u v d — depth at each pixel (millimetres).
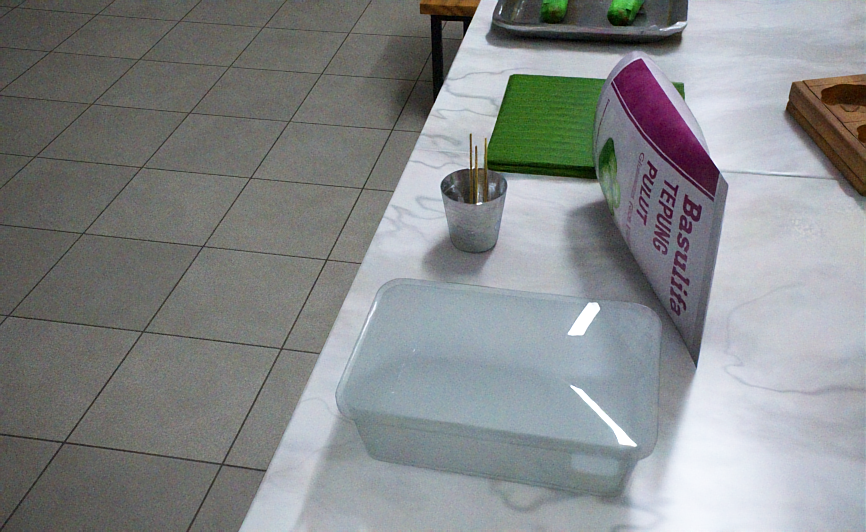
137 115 2684
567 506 517
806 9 1016
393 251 710
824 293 650
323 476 540
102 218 2274
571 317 640
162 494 1601
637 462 539
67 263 2135
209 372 1830
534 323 637
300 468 546
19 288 2070
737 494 520
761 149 801
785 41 960
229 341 1899
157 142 2558
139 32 3141
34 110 2726
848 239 696
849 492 519
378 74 2835
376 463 546
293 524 515
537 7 1060
